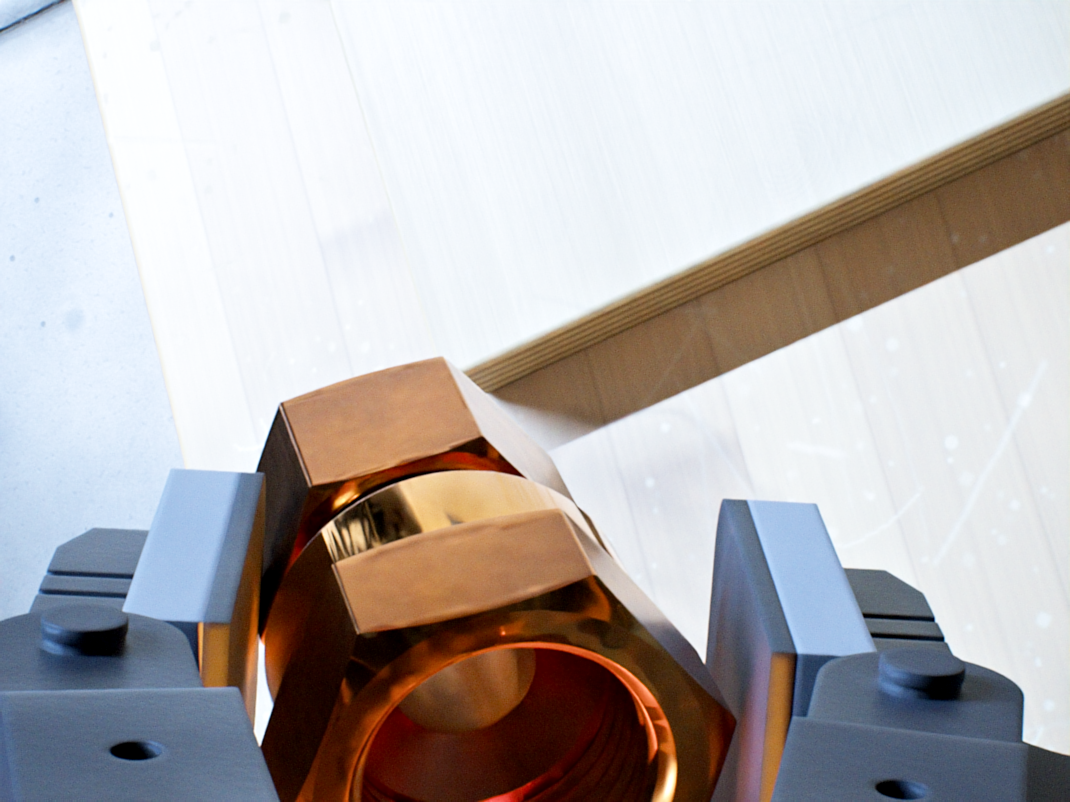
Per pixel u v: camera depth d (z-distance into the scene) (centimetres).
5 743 14.6
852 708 17.2
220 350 51.8
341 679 19.0
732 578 20.8
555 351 48.0
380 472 21.4
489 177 48.0
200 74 52.8
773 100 45.9
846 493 46.1
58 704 15.0
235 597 18.7
